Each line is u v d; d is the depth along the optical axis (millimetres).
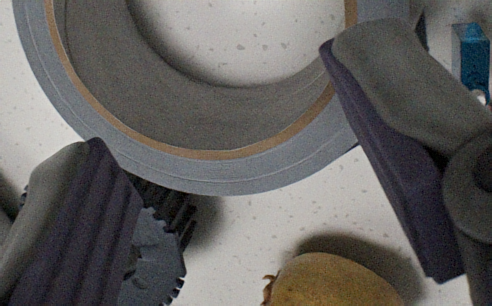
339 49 67
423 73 54
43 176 74
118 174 80
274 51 171
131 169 149
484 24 142
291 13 165
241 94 172
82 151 77
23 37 152
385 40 63
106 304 60
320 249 182
